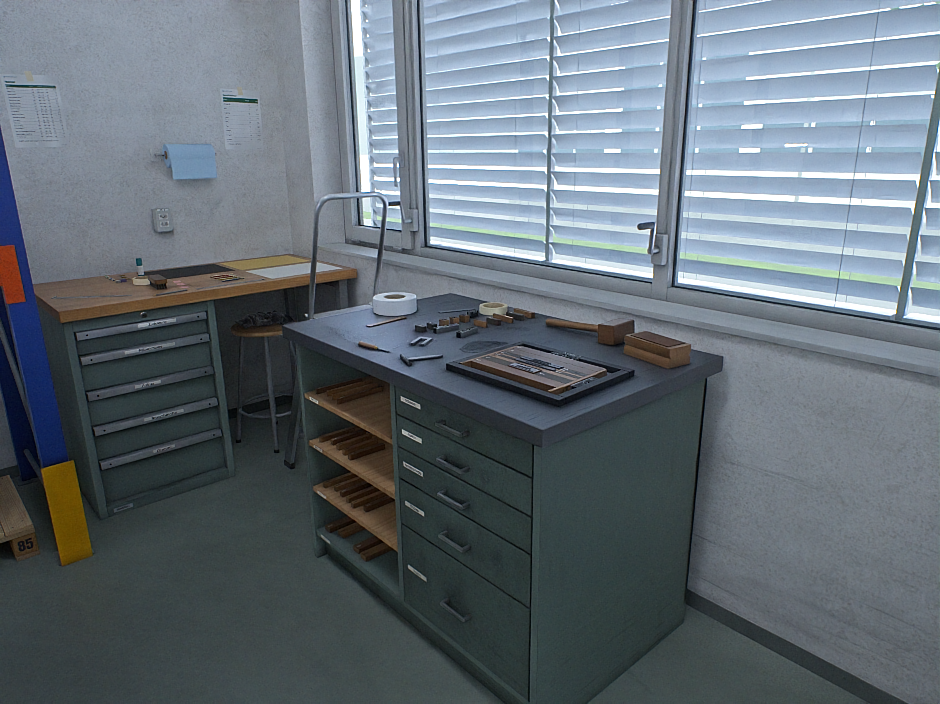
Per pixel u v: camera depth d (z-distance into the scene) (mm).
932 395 1578
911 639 1725
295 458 3327
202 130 3397
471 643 1841
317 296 3750
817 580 1883
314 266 2742
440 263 3012
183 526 2737
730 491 2034
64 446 2427
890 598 1743
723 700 1853
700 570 2175
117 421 2777
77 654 2048
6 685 1932
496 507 1635
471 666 1938
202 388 2989
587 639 1774
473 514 1713
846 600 1832
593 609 1763
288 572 2433
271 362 3922
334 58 3417
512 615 1674
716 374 1990
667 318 2061
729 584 2103
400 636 2108
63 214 3072
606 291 2398
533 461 1508
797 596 1938
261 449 3431
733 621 2113
